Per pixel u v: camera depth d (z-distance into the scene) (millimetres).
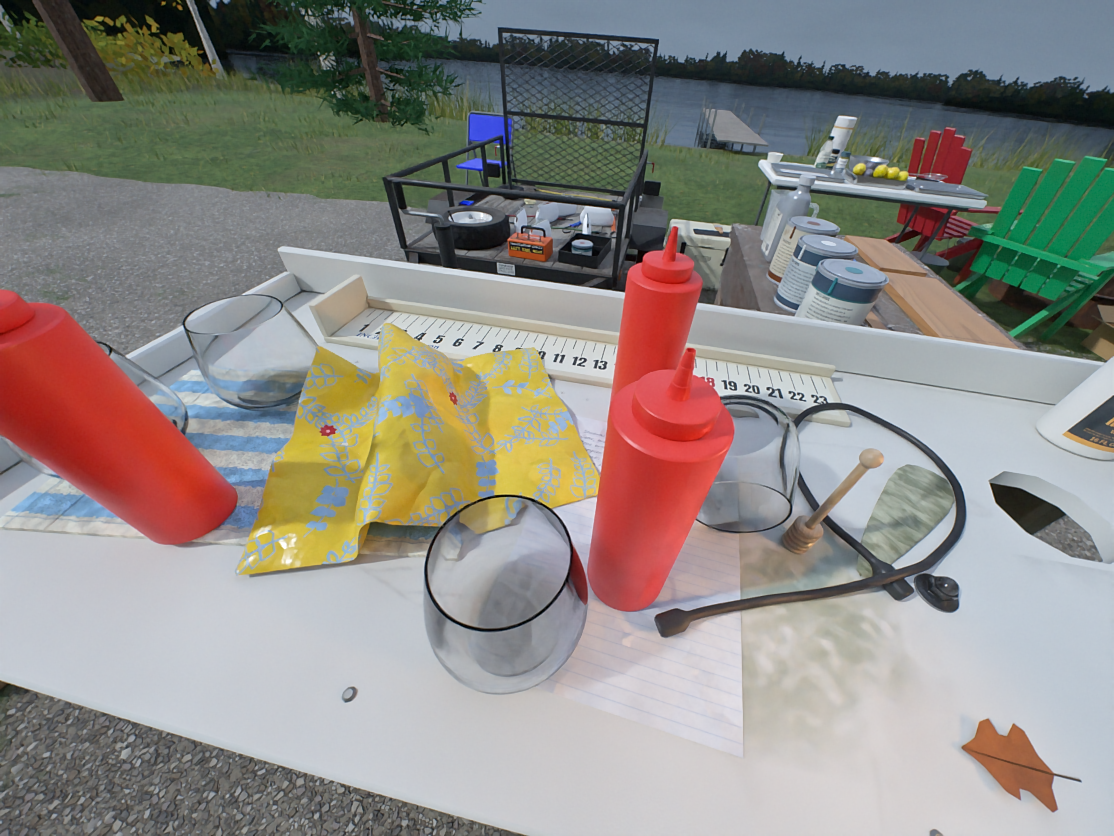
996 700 233
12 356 171
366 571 268
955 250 3030
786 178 2266
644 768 201
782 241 847
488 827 793
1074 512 361
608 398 422
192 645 229
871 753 211
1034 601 281
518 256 1907
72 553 263
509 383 417
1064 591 288
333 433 351
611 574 228
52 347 181
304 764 194
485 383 416
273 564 259
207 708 208
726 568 285
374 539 281
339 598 254
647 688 227
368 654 231
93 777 804
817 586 279
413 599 256
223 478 286
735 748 209
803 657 245
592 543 239
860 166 2216
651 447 151
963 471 374
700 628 253
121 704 206
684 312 273
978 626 265
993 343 701
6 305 172
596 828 184
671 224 2720
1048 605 279
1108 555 329
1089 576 298
